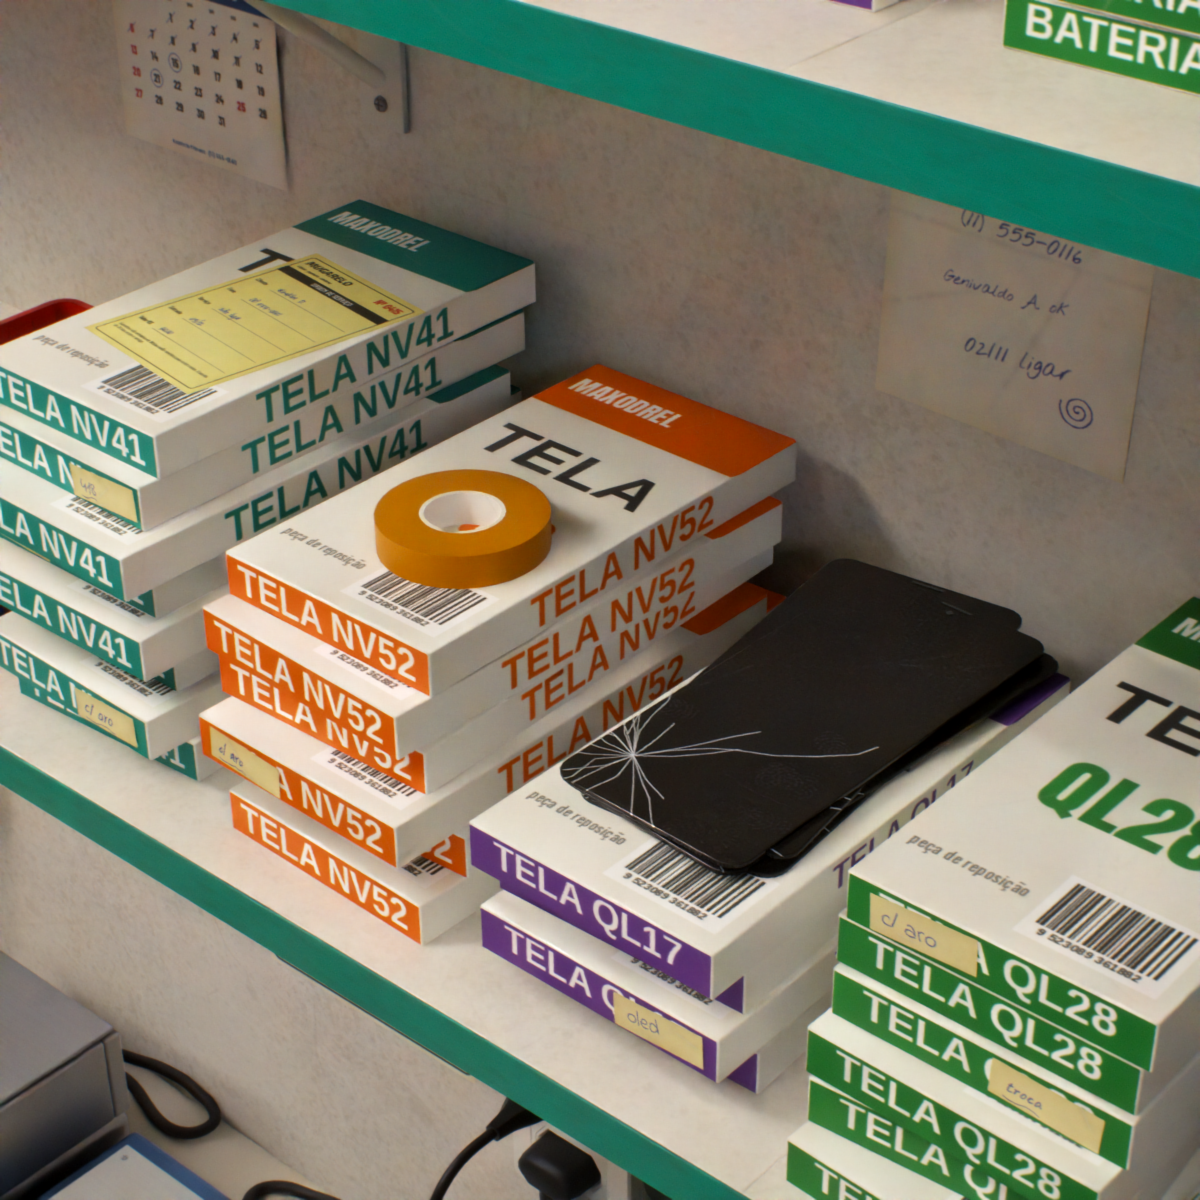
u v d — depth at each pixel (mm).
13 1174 1266
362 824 765
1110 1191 625
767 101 520
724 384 903
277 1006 1317
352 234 934
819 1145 682
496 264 909
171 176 1078
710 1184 696
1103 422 794
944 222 804
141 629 820
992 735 763
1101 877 648
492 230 953
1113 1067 616
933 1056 657
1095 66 514
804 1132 686
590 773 733
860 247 833
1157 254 471
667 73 536
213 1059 1392
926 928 639
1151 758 694
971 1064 648
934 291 819
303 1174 1376
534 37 558
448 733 766
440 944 784
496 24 565
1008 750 698
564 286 939
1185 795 679
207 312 874
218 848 828
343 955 780
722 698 768
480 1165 1244
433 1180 1282
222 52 1015
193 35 1023
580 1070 733
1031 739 702
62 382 827
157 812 846
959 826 667
